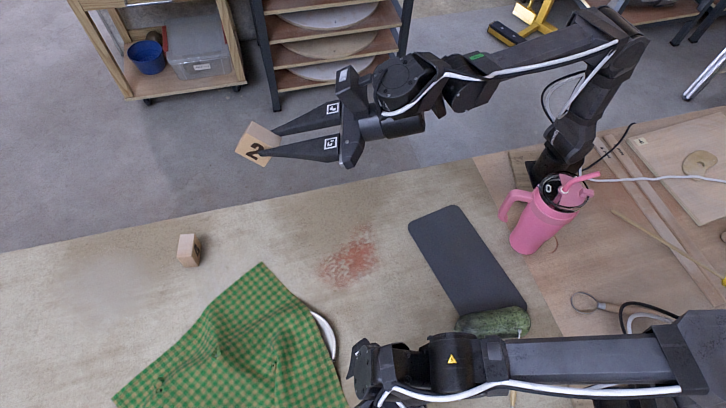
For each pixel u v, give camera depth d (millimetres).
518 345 437
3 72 2165
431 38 2495
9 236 1712
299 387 734
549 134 916
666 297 883
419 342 807
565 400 768
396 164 2003
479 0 2713
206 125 2063
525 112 2224
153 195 1845
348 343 799
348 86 519
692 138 1102
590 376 410
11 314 795
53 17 2400
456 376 424
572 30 610
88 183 1859
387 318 827
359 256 892
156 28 2133
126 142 1984
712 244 955
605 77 725
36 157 1914
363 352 500
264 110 2134
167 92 1985
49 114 2044
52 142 1961
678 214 992
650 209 988
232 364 729
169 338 787
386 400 485
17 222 1746
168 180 1888
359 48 1989
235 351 745
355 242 909
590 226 962
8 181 1842
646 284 896
